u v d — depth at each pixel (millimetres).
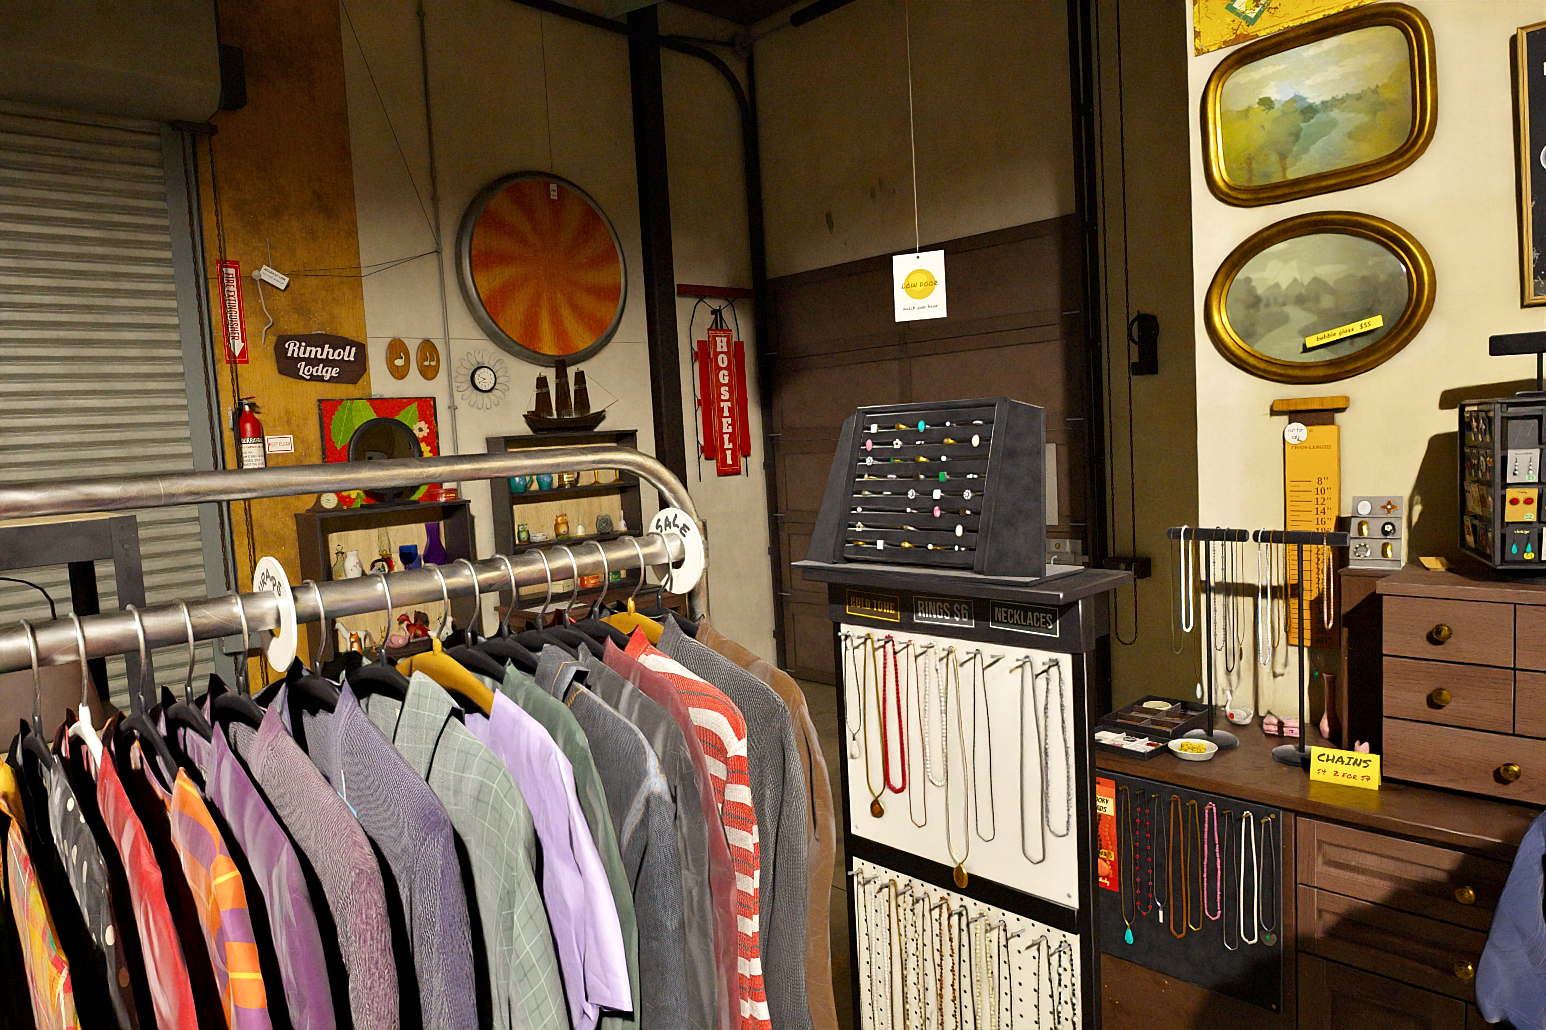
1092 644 1371
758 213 7156
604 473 6302
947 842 1563
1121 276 5281
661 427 6627
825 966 938
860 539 1600
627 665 919
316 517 4779
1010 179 5701
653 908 783
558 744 812
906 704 1596
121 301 4444
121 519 1579
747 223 7129
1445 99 2207
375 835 736
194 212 4611
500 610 5743
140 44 4100
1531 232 2107
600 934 741
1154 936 2341
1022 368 5708
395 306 5374
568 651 937
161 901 581
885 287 6366
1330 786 2115
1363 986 2031
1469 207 2196
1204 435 2676
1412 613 2026
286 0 4949
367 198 5256
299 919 596
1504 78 2126
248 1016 574
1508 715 1922
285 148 4965
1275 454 2549
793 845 889
